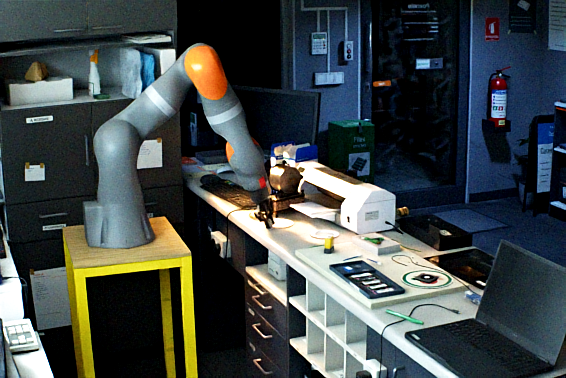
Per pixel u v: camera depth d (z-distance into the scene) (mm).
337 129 6103
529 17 6756
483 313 2364
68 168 3803
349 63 6233
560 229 6228
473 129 6813
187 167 4341
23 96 3778
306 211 3322
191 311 3050
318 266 2833
